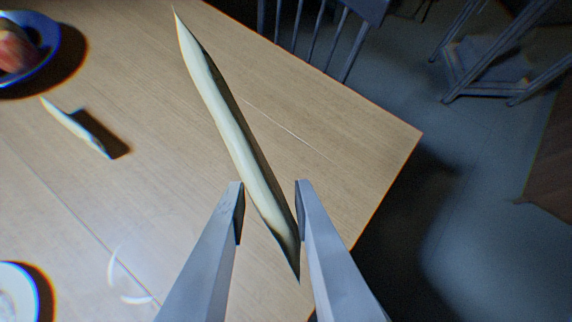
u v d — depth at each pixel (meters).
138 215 0.412
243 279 0.378
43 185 0.426
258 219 0.419
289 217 0.123
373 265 1.094
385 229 1.165
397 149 0.493
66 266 0.374
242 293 0.370
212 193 0.435
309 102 0.533
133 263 0.380
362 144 0.494
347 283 0.071
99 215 0.409
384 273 1.082
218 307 0.075
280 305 0.366
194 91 0.530
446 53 1.512
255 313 0.360
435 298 1.049
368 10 0.571
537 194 1.056
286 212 0.123
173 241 0.397
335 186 0.452
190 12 0.641
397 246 1.134
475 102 1.535
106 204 0.417
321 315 0.077
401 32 1.788
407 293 1.052
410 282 1.071
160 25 0.614
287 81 0.555
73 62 0.548
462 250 1.141
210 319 0.065
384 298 1.039
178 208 0.420
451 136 1.415
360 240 1.138
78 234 0.395
